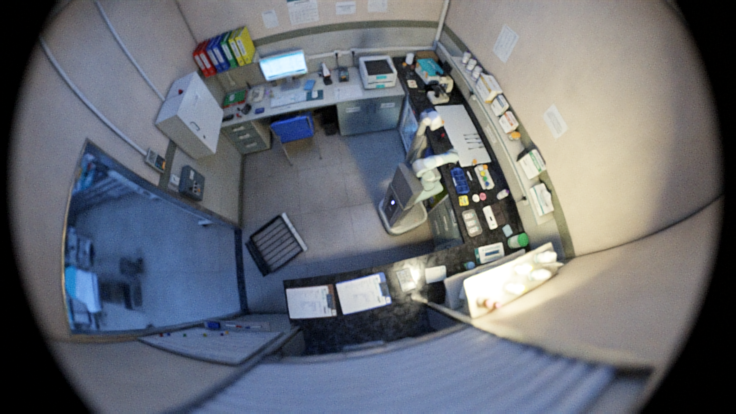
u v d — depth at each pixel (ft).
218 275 7.019
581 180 3.016
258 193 8.519
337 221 8.138
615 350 0.390
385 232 8.000
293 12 5.476
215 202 6.291
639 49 0.896
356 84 7.788
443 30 6.866
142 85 2.982
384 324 4.064
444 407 0.848
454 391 1.004
